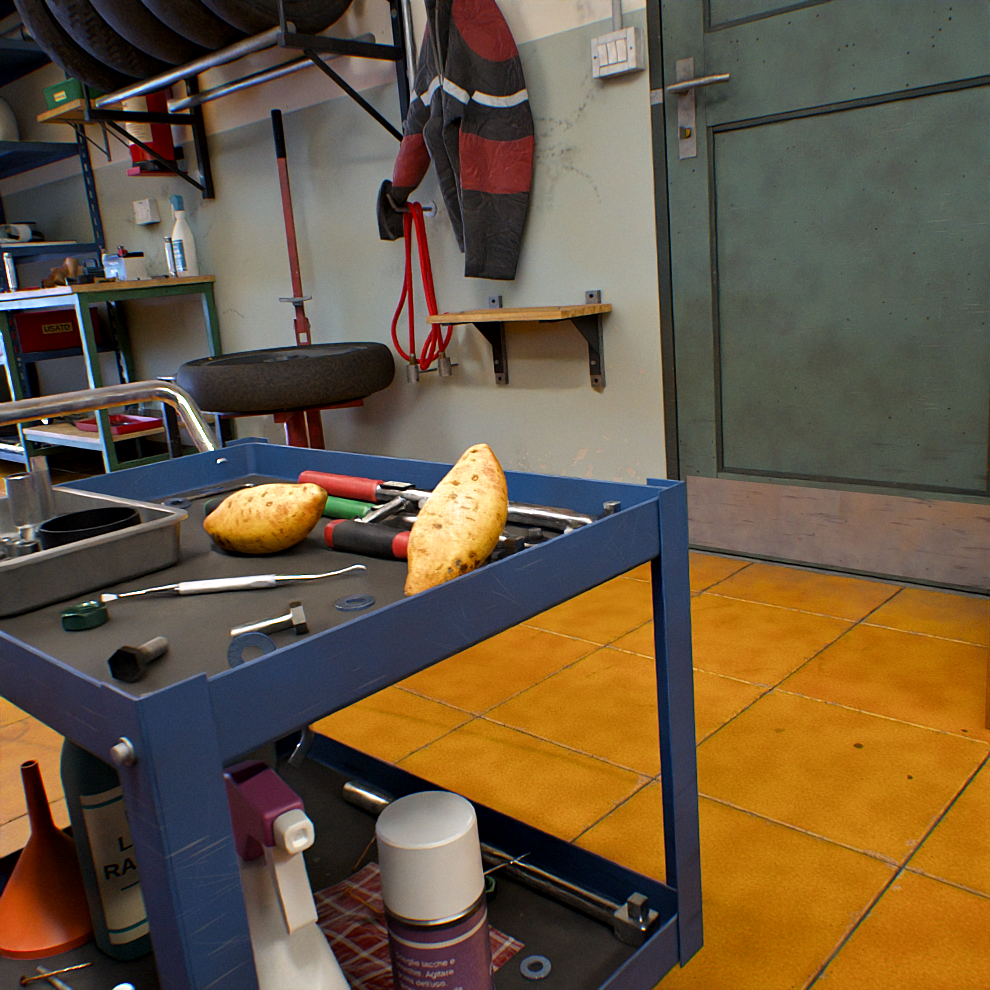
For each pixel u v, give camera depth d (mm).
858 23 1761
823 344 1959
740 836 1173
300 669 457
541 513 728
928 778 1261
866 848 1129
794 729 1417
